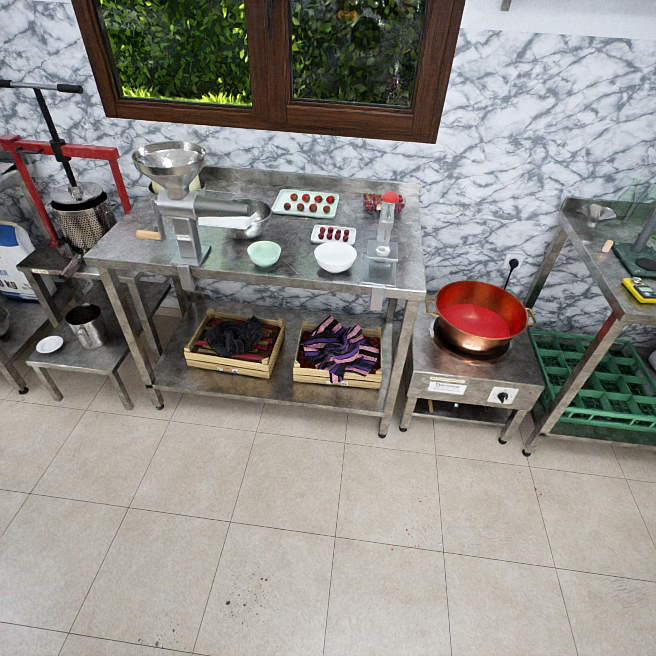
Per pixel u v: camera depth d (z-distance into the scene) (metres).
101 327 1.869
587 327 2.213
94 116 1.775
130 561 1.533
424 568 1.554
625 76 1.459
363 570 1.541
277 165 1.823
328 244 1.404
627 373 2.044
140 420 1.980
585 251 1.551
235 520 1.656
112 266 1.405
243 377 1.940
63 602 1.431
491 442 1.966
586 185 1.723
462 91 1.549
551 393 1.820
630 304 1.314
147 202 1.690
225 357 1.921
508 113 1.580
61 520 1.630
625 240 1.613
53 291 2.276
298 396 1.871
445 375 1.685
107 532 1.604
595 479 1.847
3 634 1.360
